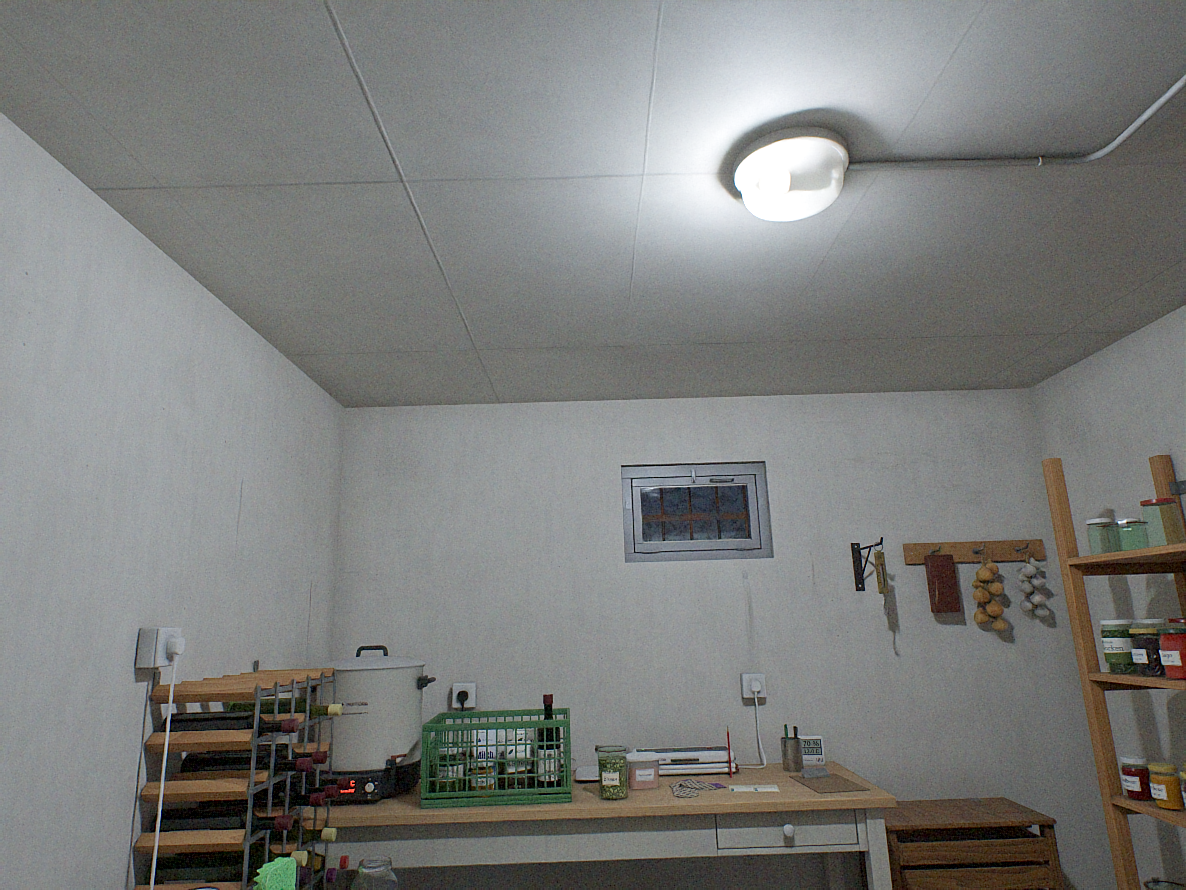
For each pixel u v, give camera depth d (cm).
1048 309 231.9
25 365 134.5
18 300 133.3
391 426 308.9
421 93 129.3
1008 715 282.9
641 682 285.1
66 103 128.9
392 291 204.8
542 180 155.8
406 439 307.6
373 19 113.2
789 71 126.9
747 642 288.8
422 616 290.5
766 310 225.7
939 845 242.7
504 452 306.5
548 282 202.5
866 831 222.2
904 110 137.7
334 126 137.0
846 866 270.1
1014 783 277.2
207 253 181.2
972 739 280.8
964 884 240.0
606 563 295.8
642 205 166.4
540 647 288.0
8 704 128.3
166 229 169.9
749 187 148.1
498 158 148.0
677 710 282.7
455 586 293.4
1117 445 263.2
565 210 167.4
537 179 155.4
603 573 294.9
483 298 211.1
